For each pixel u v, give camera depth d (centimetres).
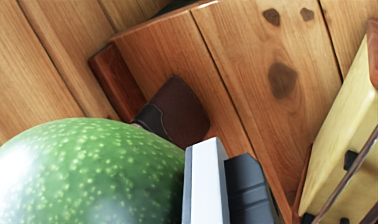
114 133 8.5
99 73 47.4
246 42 42.0
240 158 7.0
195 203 5.8
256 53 42.3
